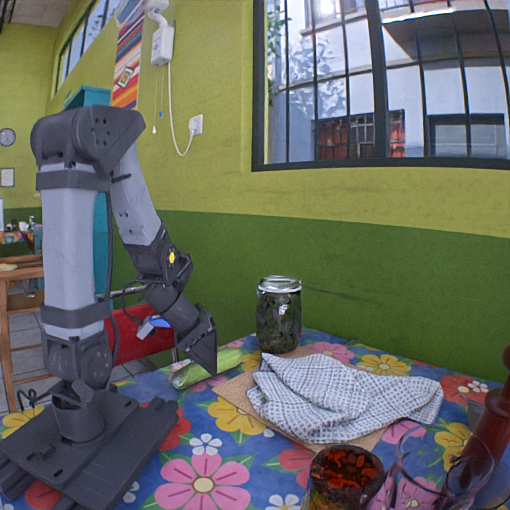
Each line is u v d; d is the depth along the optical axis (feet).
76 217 0.977
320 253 2.948
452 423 1.277
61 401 1.027
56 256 0.971
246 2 3.313
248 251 3.675
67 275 0.972
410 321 2.325
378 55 2.389
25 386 4.978
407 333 2.348
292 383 1.723
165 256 1.581
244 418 1.507
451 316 2.061
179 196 4.655
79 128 0.886
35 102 13.413
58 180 0.920
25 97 12.962
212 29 3.748
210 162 4.038
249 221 3.614
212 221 4.117
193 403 1.628
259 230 3.512
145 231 1.458
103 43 7.015
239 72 3.474
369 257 2.573
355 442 1.265
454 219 2.001
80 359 0.996
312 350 2.295
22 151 13.469
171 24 4.425
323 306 2.973
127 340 2.805
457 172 1.938
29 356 6.147
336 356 2.182
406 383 1.570
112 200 1.345
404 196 2.285
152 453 1.183
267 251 3.454
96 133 0.957
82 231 1.010
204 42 3.900
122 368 6.185
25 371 5.501
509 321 1.705
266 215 3.412
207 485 1.049
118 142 1.080
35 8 10.625
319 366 1.823
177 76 4.453
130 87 5.710
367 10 2.347
